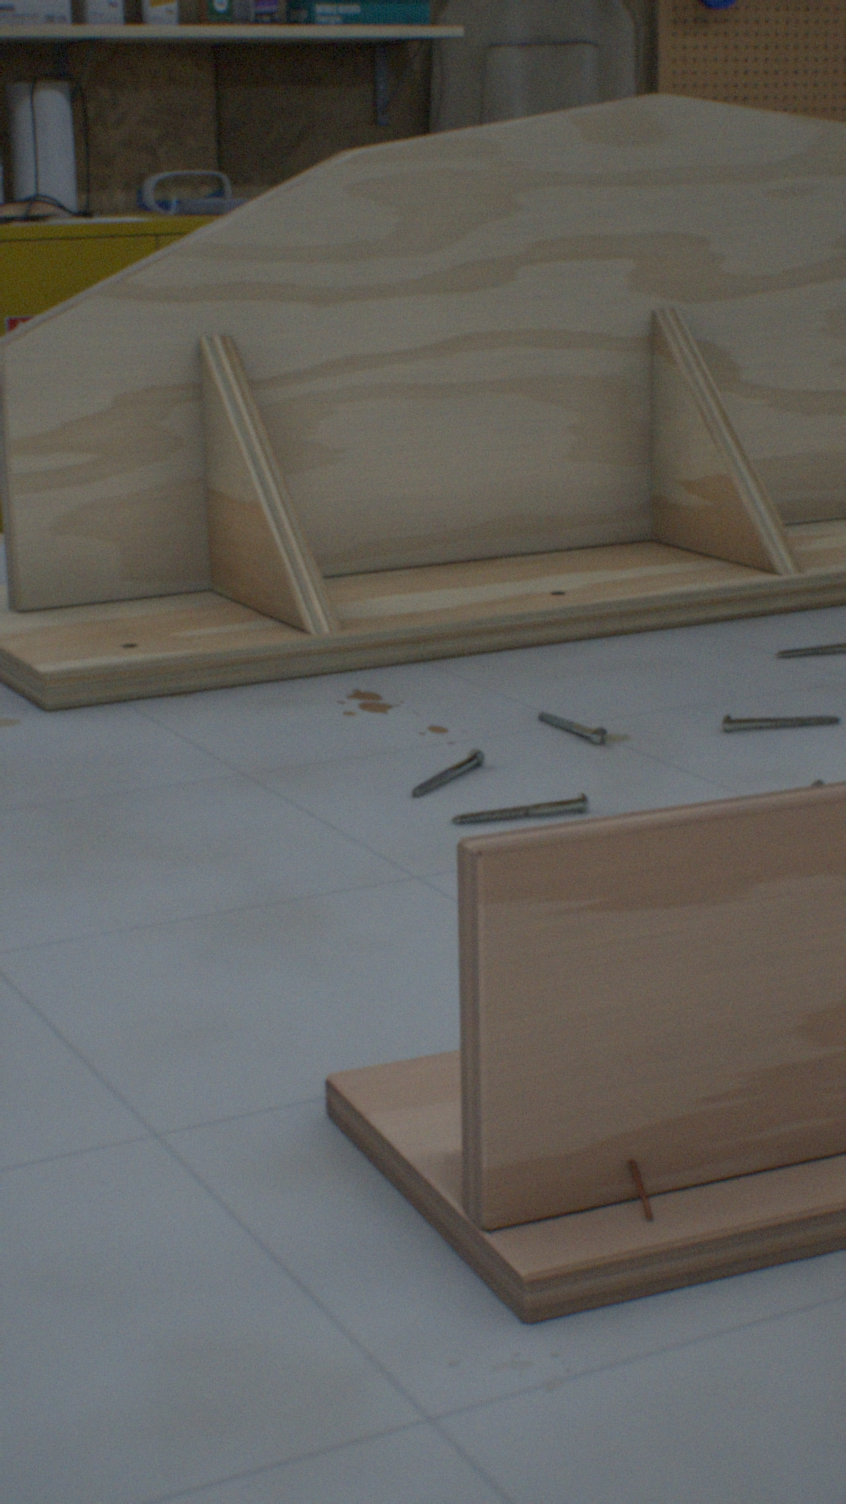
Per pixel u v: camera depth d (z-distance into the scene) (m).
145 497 1.154
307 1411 0.453
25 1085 0.613
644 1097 0.508
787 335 1.311
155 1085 0.611
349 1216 0.535
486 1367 0.467
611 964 0.496
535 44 4.454
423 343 1.206
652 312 1.266
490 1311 0.490
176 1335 0.483
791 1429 0.443
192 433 1.158
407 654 1.092
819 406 1.332
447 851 0.806
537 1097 0.497
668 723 0.974
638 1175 0.507
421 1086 0.578
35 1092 0.608
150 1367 0.471
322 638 1.069
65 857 0.808
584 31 4.473
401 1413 0.452
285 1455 0.438
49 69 4.101
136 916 0.745
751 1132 0.522
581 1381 0.461
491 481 1.243
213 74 4.242
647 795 0.869
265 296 1.159
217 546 1.163
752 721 0.958
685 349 1.257
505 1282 0.491
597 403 1.263
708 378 1.251
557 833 0.488
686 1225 0.502
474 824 0.837
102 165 4.184
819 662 1.080
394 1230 0.527
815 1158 0.531
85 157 4.166
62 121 3.980
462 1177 0.507
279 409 1.177
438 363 1.213
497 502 1.248
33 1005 0.670
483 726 0.975
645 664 1.083
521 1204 0.501
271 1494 0.426
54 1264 0.515
